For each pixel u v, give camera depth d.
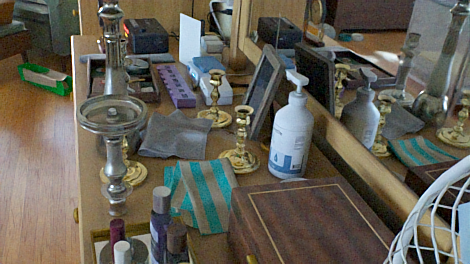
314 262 0.538
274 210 0.618
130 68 1.225
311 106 0.896
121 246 0.561
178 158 0.897
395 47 0.653
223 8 1.645
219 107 1.108
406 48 0.631
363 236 0.585
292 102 0.802
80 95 1.109
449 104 0.564
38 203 1.994
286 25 0.991
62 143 2.439
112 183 0.703
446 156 0.576
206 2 1.658
